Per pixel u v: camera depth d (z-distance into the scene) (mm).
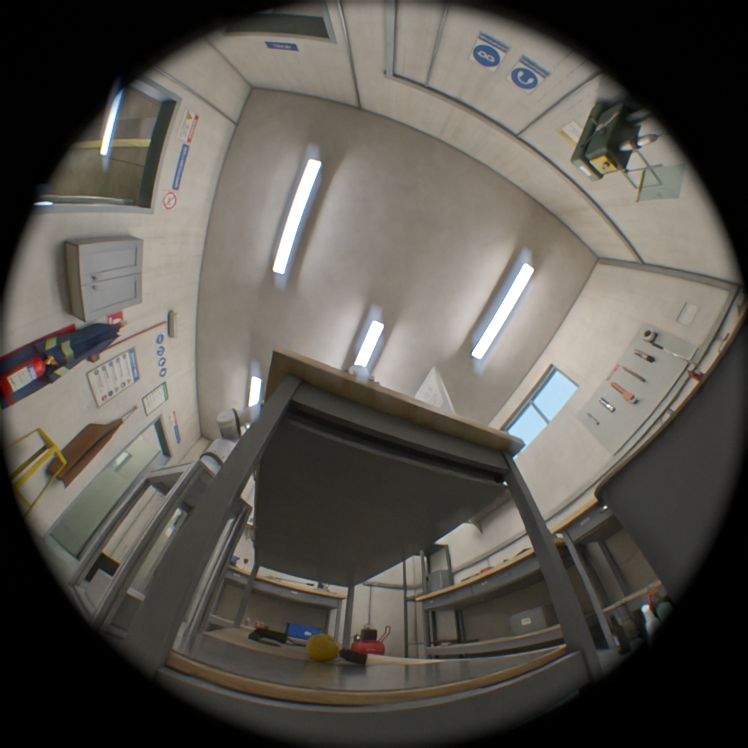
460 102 1042
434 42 583
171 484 744
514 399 3041
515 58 497
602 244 1754
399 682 193
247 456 350
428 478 590
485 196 1932
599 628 762
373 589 2909
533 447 2395
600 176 668
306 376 606
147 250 1481
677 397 1002
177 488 521
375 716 108
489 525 2482
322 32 643
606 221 1348
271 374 607
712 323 763
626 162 499
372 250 2304
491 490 623
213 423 3699
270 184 1940
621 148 462
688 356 950
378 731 92
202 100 1010
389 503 660
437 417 656
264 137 1662
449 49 604
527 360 2843
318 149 1766
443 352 2855
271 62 941
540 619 997
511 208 1960
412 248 2274
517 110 873
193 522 224
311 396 575
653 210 831
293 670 209
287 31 613
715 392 88
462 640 1685
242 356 2994
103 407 1491
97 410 1416
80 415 1211
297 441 539
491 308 2541
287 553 996
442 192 1958
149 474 702
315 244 2282
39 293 634
